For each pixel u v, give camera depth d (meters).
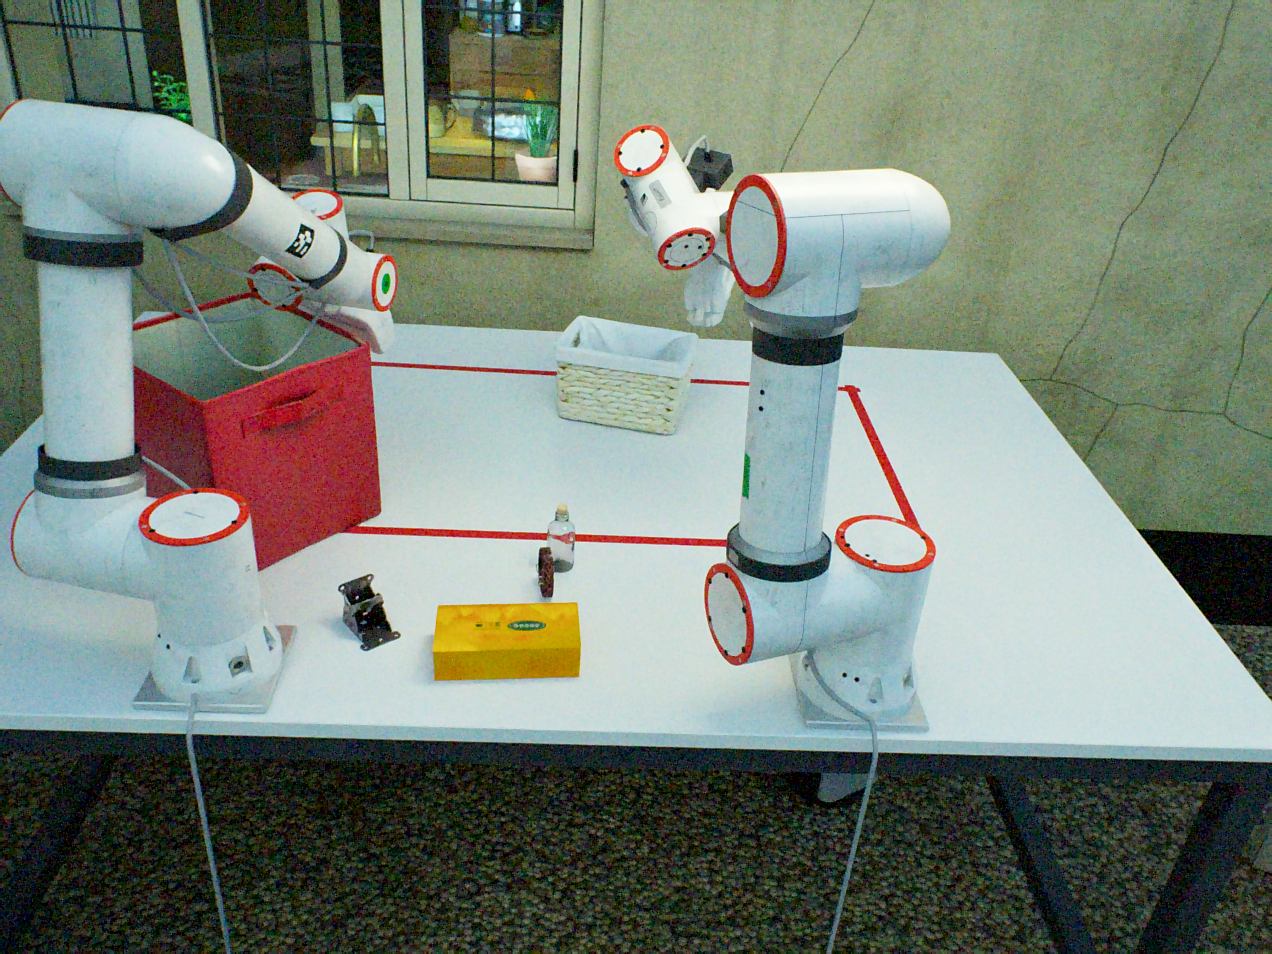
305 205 1.547
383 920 1.997
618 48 2.218
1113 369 2.599
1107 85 2.270
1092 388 2.623
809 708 1.299
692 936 2.011
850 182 1.018
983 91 2.272
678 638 1.417
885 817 2.297
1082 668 1.418
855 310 1.052
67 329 1.134
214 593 1.189
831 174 1.026
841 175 1.026
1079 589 1.578
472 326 2.517
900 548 1.234
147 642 1.339
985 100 2.281
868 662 1.259
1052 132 2.317
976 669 1.402
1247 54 2.243
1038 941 2.052
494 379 2.063
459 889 2.067
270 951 1.926
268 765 2.307
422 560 1.531
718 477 1.793
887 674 1.269
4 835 2.104
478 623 1.340
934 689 1.362
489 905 2.040
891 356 2.293
